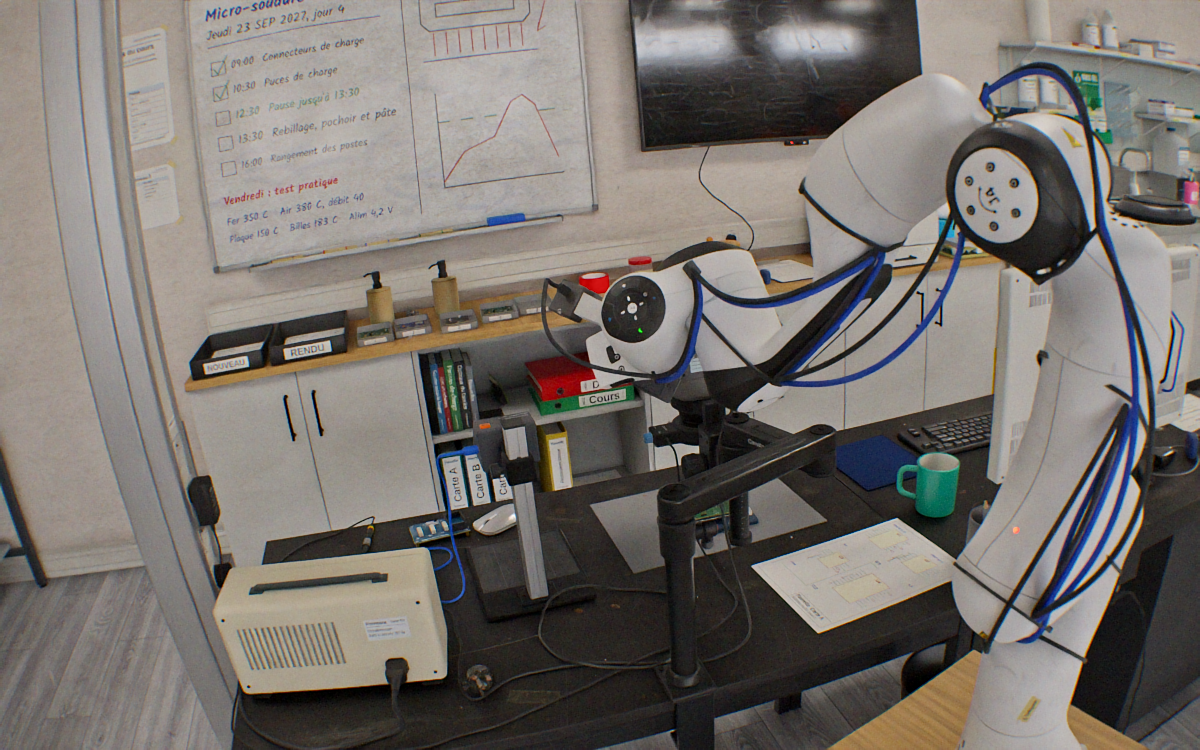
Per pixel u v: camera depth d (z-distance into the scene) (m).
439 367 2.618
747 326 0.848
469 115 2.752
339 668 1.046
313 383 2.476
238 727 0.990
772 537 1.392
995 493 1.432
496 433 1.240
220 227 2.622
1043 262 0.541
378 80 2.629
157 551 1.068
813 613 1.171
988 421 1.695
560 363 2.937
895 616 1.136
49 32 0.817
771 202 3.159
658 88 2.822
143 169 2.486
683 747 1.047
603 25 2.787
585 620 1.217
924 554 1.278
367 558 1.110
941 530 1.341
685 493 0.956
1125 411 0.538
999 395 1.199
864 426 1.784
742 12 2.812
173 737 1.924
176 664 2.254
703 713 1.035
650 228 3.062
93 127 0.879
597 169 2.943
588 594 1.261
